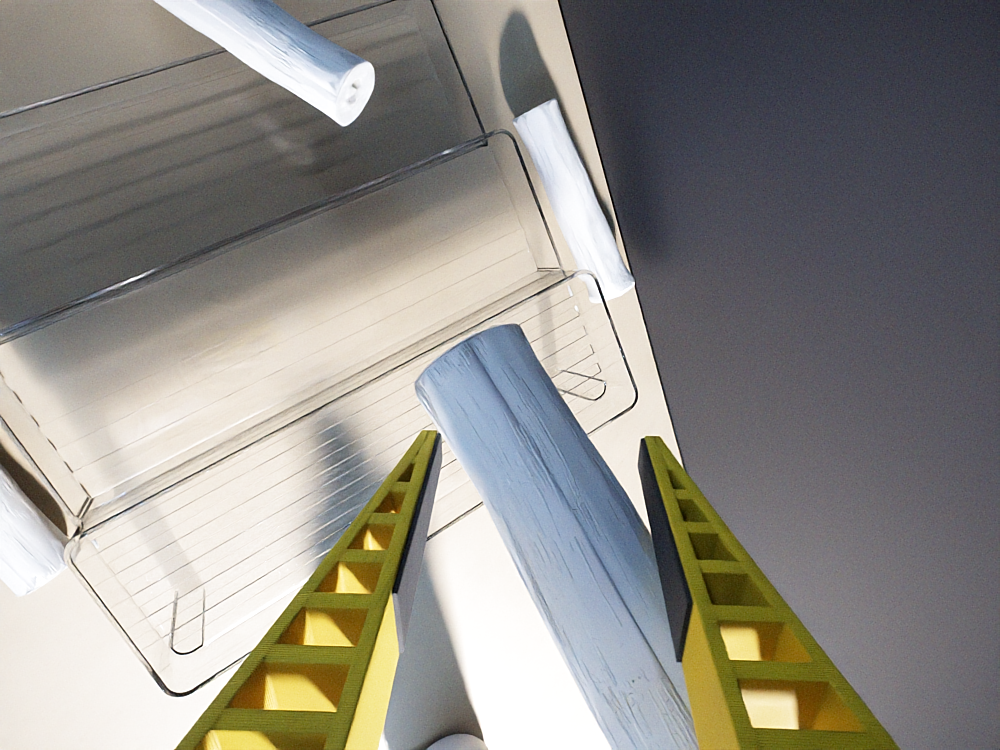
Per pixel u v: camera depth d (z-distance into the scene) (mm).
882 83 285
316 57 307
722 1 338
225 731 86
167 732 400
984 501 325
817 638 496
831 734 86
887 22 273
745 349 432
